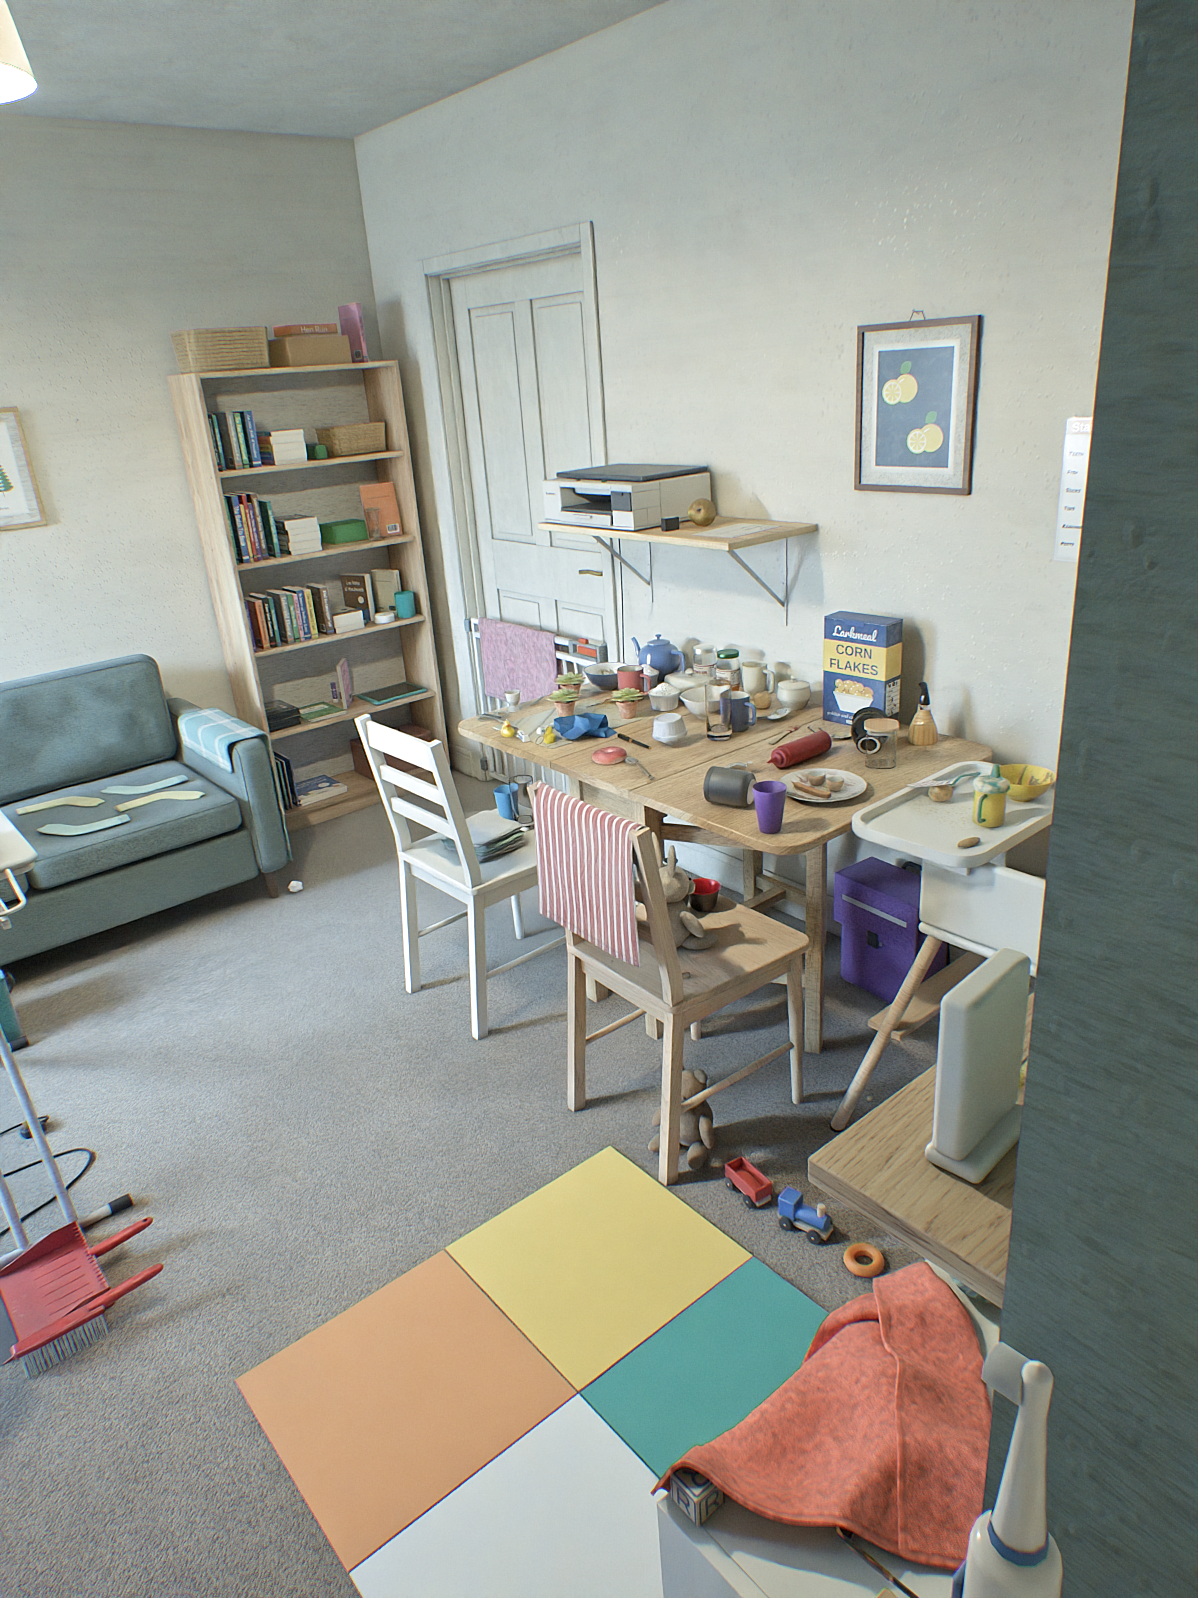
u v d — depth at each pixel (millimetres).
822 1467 1074
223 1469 1791
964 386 2446
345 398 4278
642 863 2024
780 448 2918
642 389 3262
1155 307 366
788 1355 1913
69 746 3687
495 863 2876
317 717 4316
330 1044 2922
